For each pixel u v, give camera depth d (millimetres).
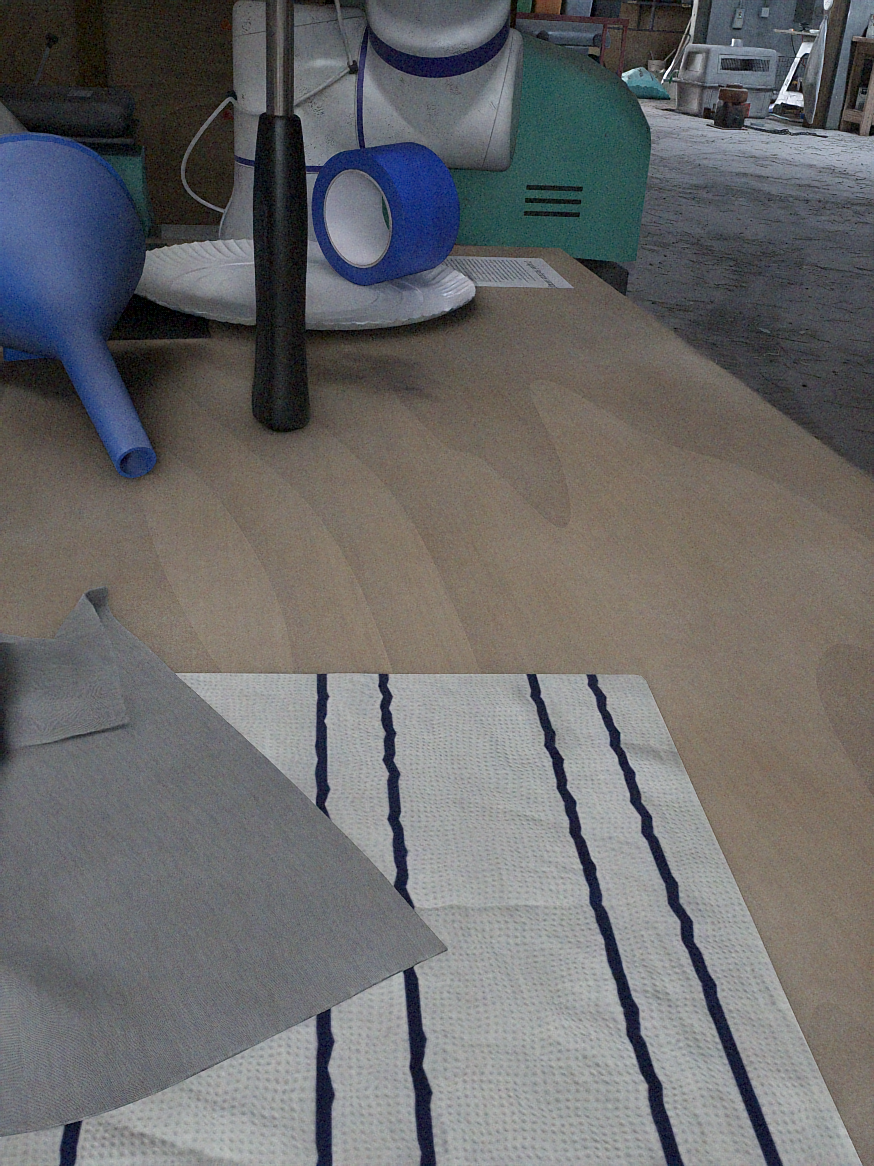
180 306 872
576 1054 300
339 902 342
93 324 660
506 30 1267
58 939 322
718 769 416
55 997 295
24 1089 279
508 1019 309
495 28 1239
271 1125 276
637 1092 291
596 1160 273
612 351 895
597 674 468
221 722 420
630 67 16146
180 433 682
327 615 499
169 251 1052
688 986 323
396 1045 299
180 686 439
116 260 686
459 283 1029
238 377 782
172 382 764
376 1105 282
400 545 565
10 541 543
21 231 652
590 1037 305
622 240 2898
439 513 602
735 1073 298
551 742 423
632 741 427
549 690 455
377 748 413
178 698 432
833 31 10564
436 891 350
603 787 401
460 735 424
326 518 588
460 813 384
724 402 798
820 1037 311
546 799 393
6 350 772
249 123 1367
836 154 9103
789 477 679
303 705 435
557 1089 290
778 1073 298
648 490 647
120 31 4132
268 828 369
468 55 1243
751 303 4401
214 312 909
